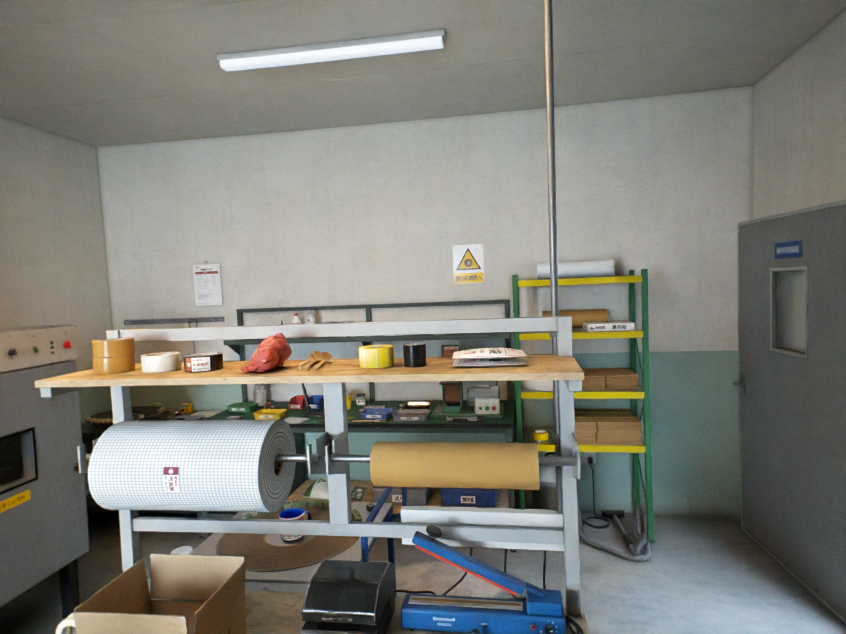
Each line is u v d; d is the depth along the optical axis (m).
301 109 3.860
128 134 4.336
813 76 3.079
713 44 3.097
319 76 3.274
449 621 1.544
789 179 3.351
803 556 3.134
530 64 3.230
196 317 4.628
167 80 3.267
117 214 4.678
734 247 3.913
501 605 1.553
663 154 3.946
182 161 4.550
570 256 4.097
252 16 2.543
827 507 2.901
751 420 3.618
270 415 3.930
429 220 4.251
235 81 3.310
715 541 3.693
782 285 3.468
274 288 4.497
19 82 3.256
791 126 3.319
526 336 3.743
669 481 4.094
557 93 3.756
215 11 2.490
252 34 2.718
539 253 4.132
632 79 3.567
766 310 3.384
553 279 1.602
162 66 3.067
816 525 3.001
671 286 3.997
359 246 4.356
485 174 4.157
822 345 2.874
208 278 4.570
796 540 3.191
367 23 2.645
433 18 2.622
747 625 2.834
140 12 2.486
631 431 3.703
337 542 2.073
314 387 4.483
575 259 4.093
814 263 2.914
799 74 3.224
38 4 2.410
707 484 4.053
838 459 2.795
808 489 3.051
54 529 2.923
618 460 4.143
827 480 2.888
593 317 3.956
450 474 1.471
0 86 3.313
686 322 3.998
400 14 2.571
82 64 3.021
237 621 1.442
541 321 1.581
